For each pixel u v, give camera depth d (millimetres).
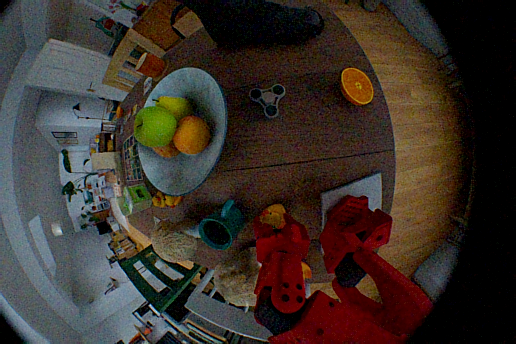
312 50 130
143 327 555
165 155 254
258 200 225
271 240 106
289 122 185
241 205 244
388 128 71
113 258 1906
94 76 950
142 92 426
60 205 1783
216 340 387
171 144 238
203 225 214
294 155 187
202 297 244
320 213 161
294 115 179
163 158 300
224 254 274
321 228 158
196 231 275
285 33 121
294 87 169
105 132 2374
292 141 186
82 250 1843
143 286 342
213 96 202
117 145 619
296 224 129
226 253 271
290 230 107
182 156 297
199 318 900
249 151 228
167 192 232
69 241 1656
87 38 970
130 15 562
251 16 112
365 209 92
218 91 170
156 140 178
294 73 163
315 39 117
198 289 276
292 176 191
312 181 171
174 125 196
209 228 242
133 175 475
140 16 532
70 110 1290
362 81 76
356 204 104
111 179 3286
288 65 165
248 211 237
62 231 1053
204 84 202
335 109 135
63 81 547
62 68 467
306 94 160
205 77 180
